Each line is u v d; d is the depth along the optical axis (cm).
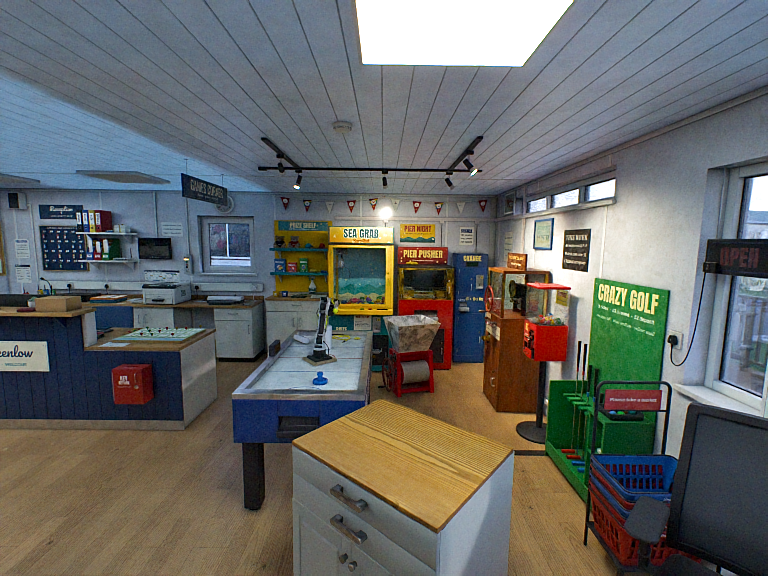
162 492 244.5
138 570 187.1
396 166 331.5
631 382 193.6
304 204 517.7
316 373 252.7
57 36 124.0
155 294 485.5
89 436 312.1
